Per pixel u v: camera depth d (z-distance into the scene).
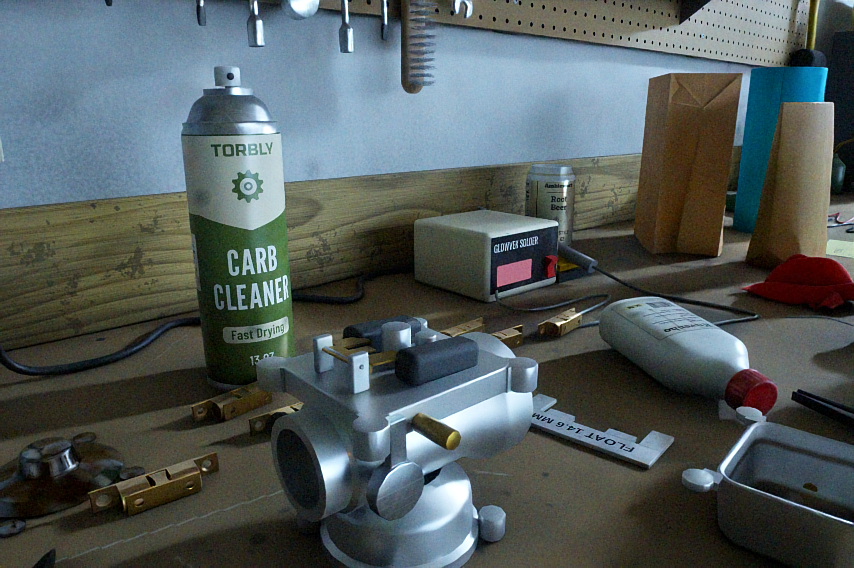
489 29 0.831
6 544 0.281
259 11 0.617
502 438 0.287
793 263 0.644
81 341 0.537
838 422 0.393
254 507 0.312
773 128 0.956
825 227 0.781
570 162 0.978
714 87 0.784
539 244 0.676
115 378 0.463
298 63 0.657
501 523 0.285
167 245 0.585
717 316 0.601
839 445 0.300
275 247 0.429
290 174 0.679
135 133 0.564
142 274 0.575
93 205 0.534
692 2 1.084
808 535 0.252
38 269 0.516
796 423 0.393
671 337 0.437
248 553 0.278
